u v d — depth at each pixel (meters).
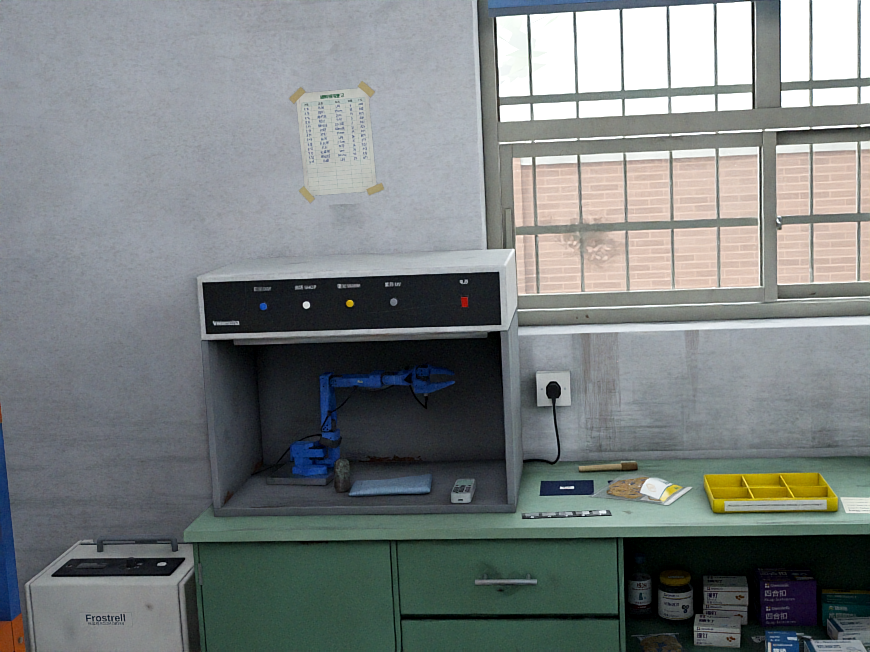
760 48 3.195
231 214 3.252
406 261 2.916
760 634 3.068
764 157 3.233
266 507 2.875
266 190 3.232
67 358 3.362
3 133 3.287
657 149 3.260
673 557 3.240
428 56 3.134
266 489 3.032
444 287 2.745
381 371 3.054
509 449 2.786
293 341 2.887
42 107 3.265
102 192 3.281
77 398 3.376
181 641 2.942
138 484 3.394
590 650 2.737
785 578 3.111
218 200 3.250
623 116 3.249
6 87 3.267
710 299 3.303
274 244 3.251
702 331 3.161
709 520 2.683
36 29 3.235
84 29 3.221
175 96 3.221
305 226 3.234
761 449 3.190
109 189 3.278
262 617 2.812
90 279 3.321
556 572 2.719
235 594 2.810
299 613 2.800
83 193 3.288
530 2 3.136
